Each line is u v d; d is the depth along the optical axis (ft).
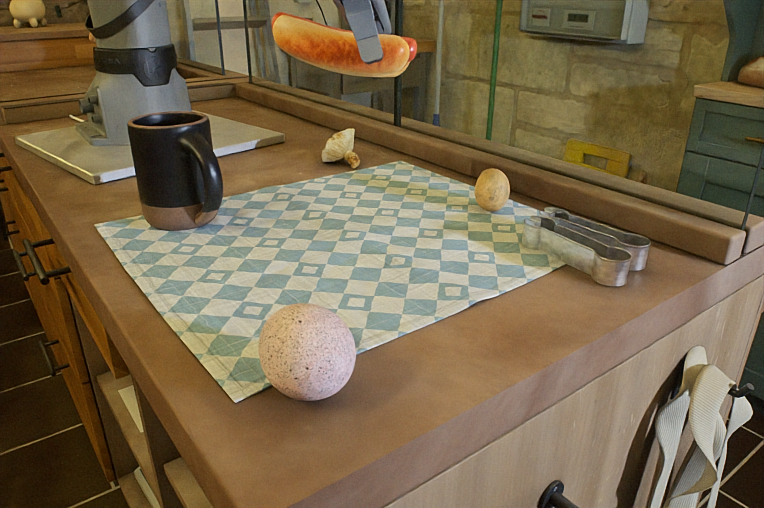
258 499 1.000
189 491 2.553
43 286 4.685
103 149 2.889
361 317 1.538
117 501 4.651
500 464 1.368
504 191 2.154
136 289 1.679
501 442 1.334
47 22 7.121
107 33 2.772
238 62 8.667
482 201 2.180
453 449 1.235
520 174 2.417
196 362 1.360
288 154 2.990
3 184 5.820
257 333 1.462
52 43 5.974
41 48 5.930
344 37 1.607
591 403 1.555
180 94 3.102
